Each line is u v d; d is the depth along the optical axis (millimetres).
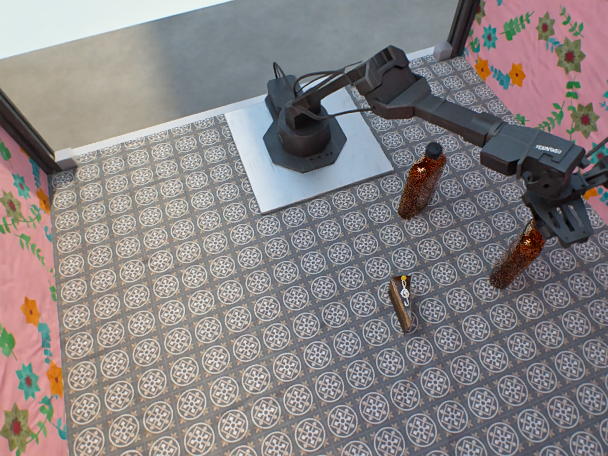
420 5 2887
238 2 2967
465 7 1125
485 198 1011
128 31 2842
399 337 852
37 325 808
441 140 1105
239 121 1144
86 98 2532
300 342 853
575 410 776
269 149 1080
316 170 1053
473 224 977
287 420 782
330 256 947
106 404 805
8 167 902
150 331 874
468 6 1122
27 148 999
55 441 741
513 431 762
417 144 1100
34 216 944
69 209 1032
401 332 857
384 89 713
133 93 2542
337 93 1186
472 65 1237
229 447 763
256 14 2892
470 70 1233
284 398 801
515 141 593
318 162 1054
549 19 935
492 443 753
